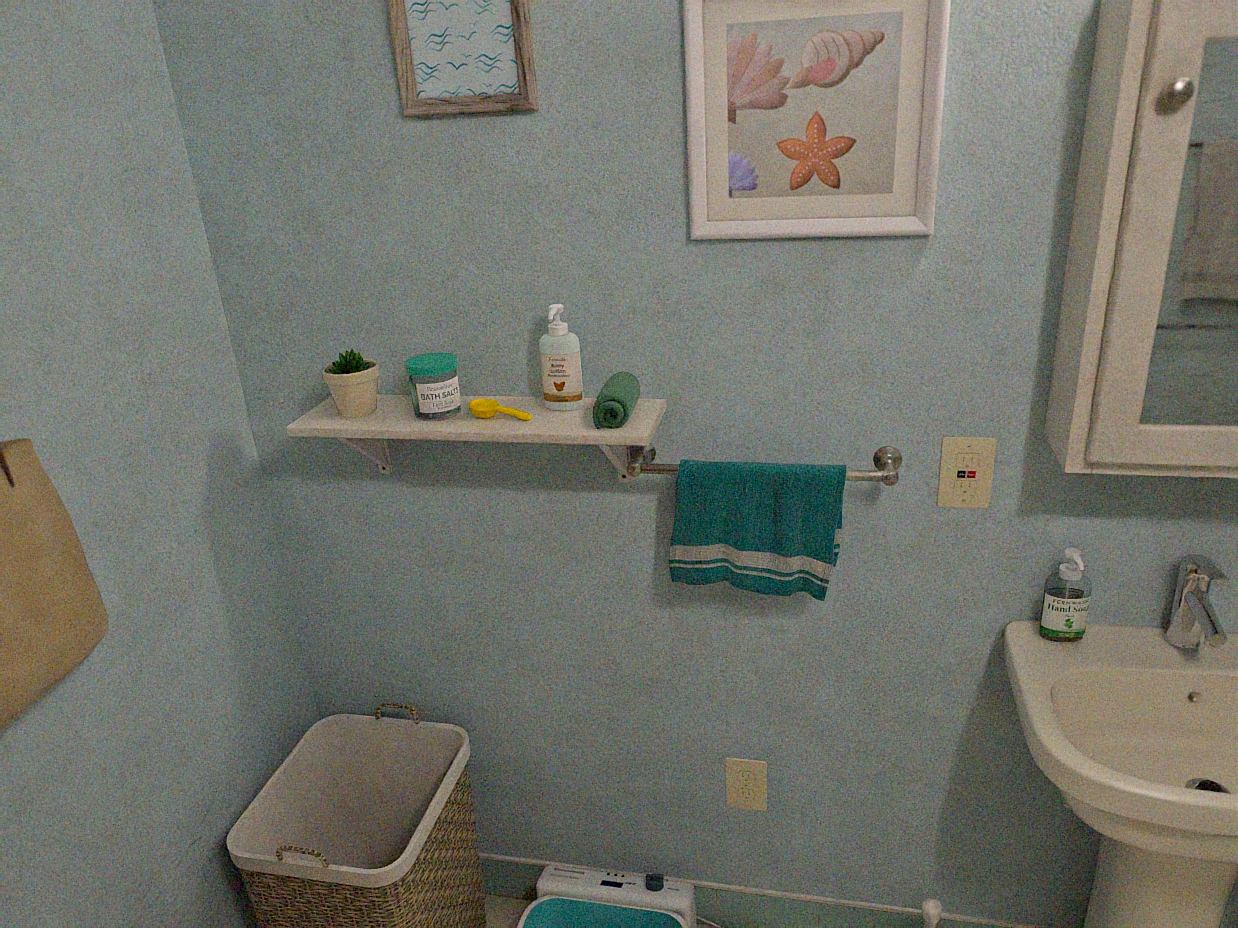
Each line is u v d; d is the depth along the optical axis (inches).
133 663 58.71
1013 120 50.93
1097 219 47.23
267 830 69.23
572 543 67.98
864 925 76.50
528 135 56.83
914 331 56.63
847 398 59.21
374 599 74.05
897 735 68.69
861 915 76.13
